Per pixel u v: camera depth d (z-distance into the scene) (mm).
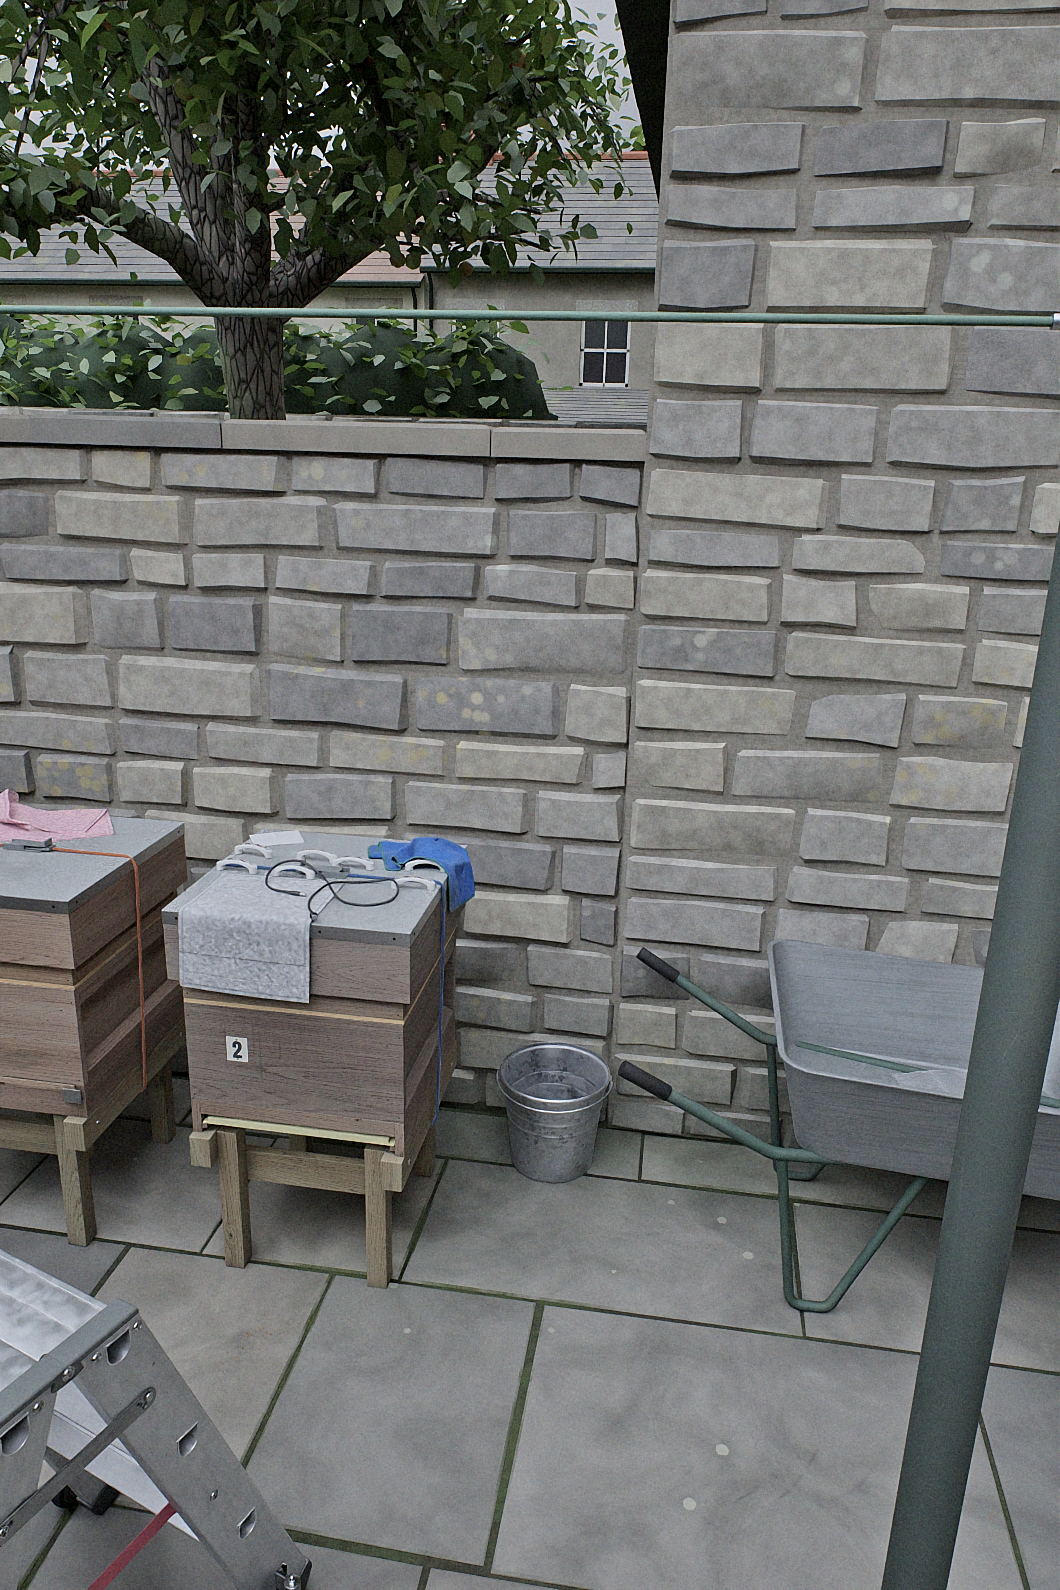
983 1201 643
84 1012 2325
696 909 2703
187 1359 2151
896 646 2440
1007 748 2485
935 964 2602
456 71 3075
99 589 2744
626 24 2639
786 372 2318
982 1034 625
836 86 2154
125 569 2713
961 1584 1762
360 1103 2203
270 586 2672
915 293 2234
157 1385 1318
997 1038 616
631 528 2490
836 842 2597
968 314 2244
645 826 2661
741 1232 2555
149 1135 2847
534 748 2681
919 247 2209
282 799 2835
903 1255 2496
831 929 2665
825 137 2185
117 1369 1252
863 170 2188
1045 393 2252
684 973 2766
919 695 2478
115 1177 2680
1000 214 2175
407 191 2670
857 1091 2087
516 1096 2646
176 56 2756
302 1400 2067
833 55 2137
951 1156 2139
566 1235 2527
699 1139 2909
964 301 2229
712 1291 2370
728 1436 2018
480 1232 2528
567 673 2620
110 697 2816
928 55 2115
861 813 2581
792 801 2599
